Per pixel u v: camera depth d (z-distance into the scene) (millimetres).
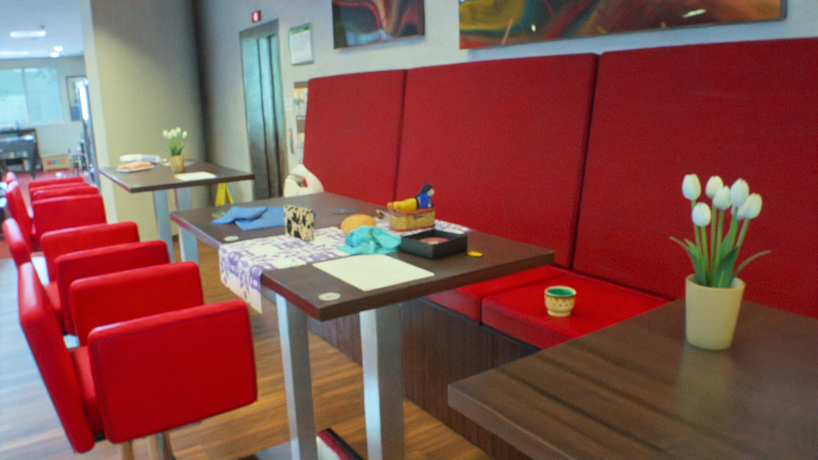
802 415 701
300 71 4767
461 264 1401
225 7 6026
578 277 2384
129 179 3214
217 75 6572
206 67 6875
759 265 1807
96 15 5161
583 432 694
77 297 1494
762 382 789
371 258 1475
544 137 2539
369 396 1670
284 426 2690
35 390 3053
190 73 6602
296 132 5017
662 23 2090
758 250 1809
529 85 2603
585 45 2452
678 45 2026
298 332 2188
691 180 883
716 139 1911
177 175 3304
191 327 1256
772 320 1000
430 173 3216
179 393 1264
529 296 2176
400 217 1735
